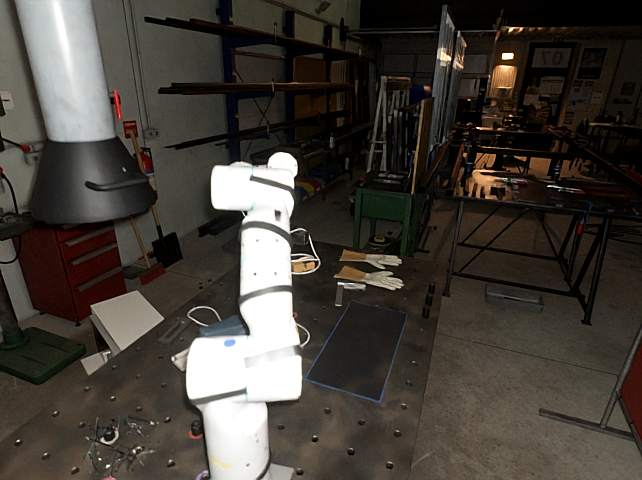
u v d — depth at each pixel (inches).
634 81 363.86
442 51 148.75
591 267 155.41
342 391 46.27
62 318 115.36
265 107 224.79
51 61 33.38
